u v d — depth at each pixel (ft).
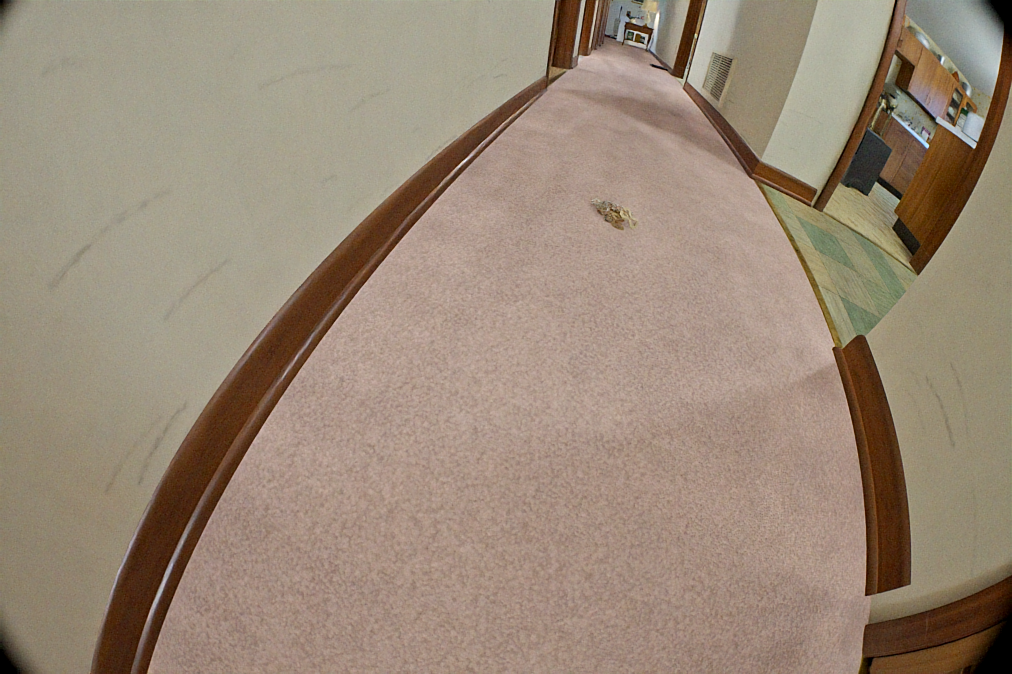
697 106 6.390
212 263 0.947
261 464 1.188
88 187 0.425
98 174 0.443
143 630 0.536
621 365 1.636
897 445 1.021
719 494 1.222
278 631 0.783
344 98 1.282
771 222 2.880
